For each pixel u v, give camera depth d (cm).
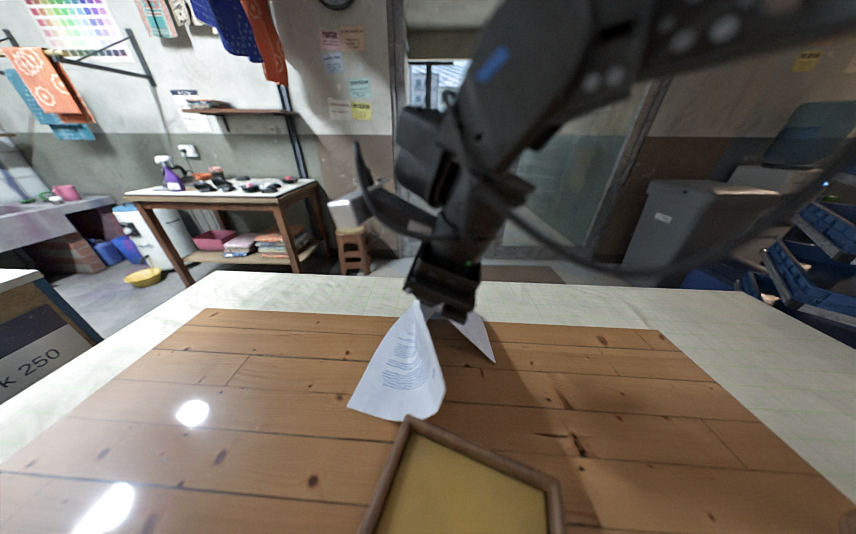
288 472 23.9
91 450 25.4
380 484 20.6
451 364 35.2
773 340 40.0
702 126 169.9
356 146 21.7
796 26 8.1
